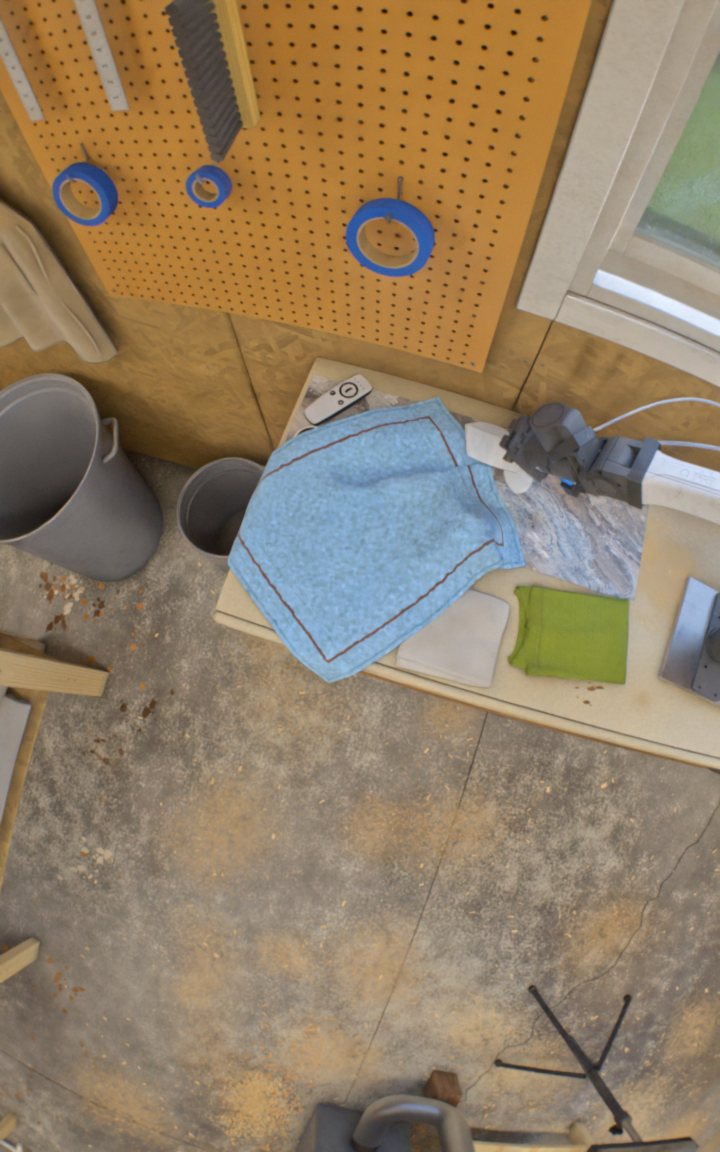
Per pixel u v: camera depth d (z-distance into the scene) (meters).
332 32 0.381
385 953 1.576
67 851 1.636
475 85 0.415
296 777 1.720
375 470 0.991
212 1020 1.496
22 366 1.455
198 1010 1.505
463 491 0.954
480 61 0.381
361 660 0.913
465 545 0.884
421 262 0.641
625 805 1.690
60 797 1.683
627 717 0.893
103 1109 1.350
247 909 1.609
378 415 0.979
